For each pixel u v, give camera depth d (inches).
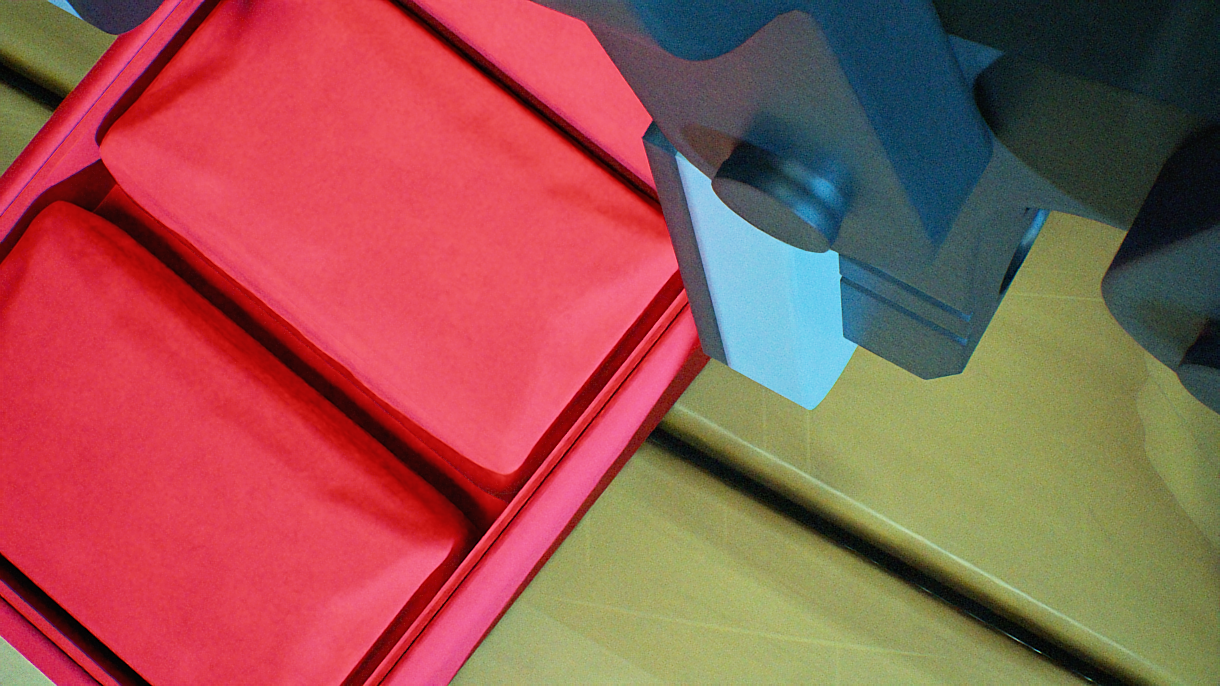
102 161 6.76
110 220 6.97
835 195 3.11
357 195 6.41
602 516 6.92
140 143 6.48
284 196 6.42
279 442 6.32
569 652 6.86
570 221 6.37
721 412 6.95
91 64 7.23
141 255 6.62
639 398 6.29
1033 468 6.87
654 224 6.39
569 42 6.28
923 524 6.86
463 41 6.61
